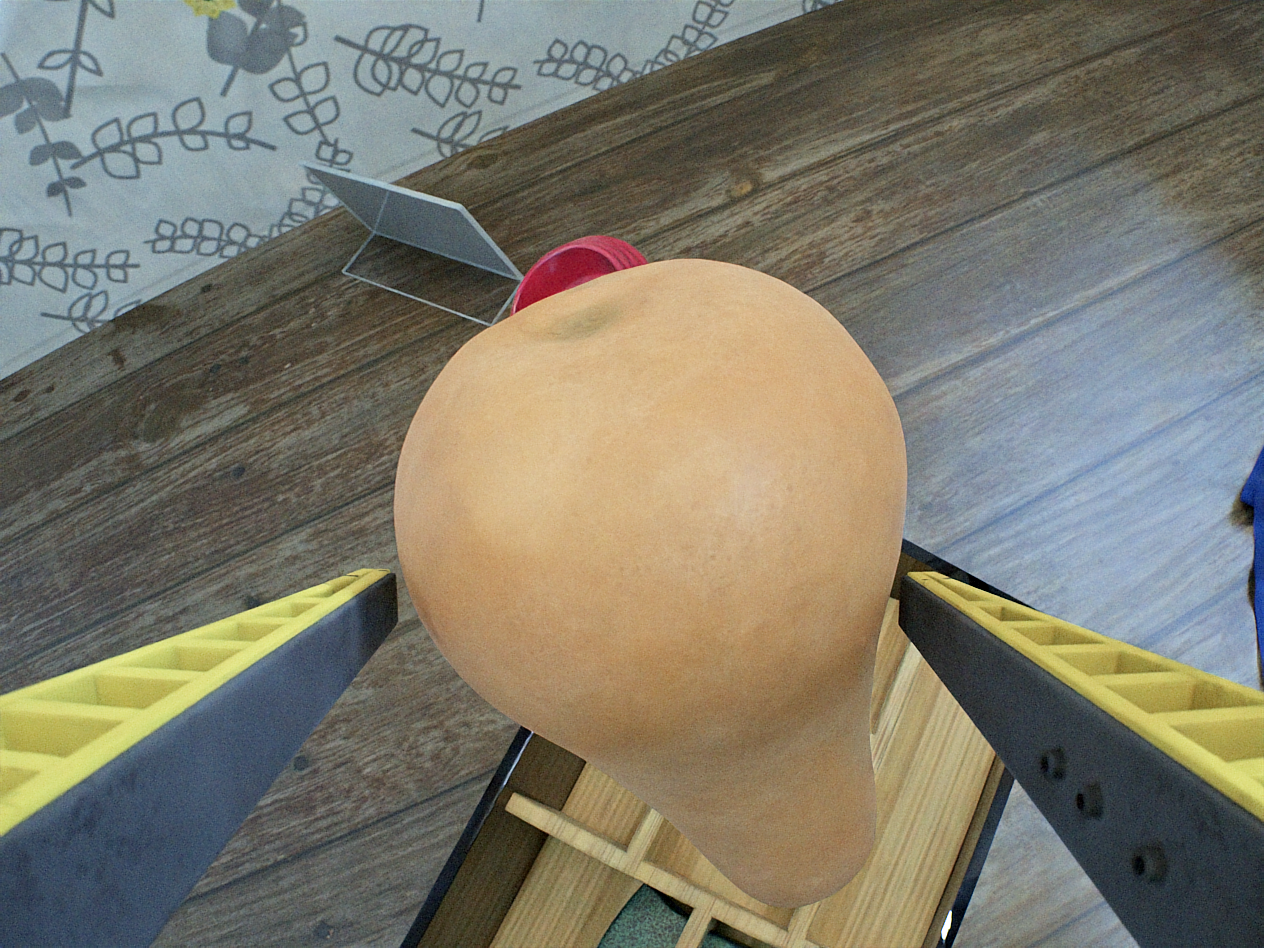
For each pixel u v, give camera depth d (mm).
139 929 51
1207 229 498
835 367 96
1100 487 432
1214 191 512
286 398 537
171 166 529
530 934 360
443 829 400
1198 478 426
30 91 445
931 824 358
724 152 582
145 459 532
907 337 492
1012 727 77
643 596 85
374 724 429
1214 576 401
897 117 576
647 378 91
